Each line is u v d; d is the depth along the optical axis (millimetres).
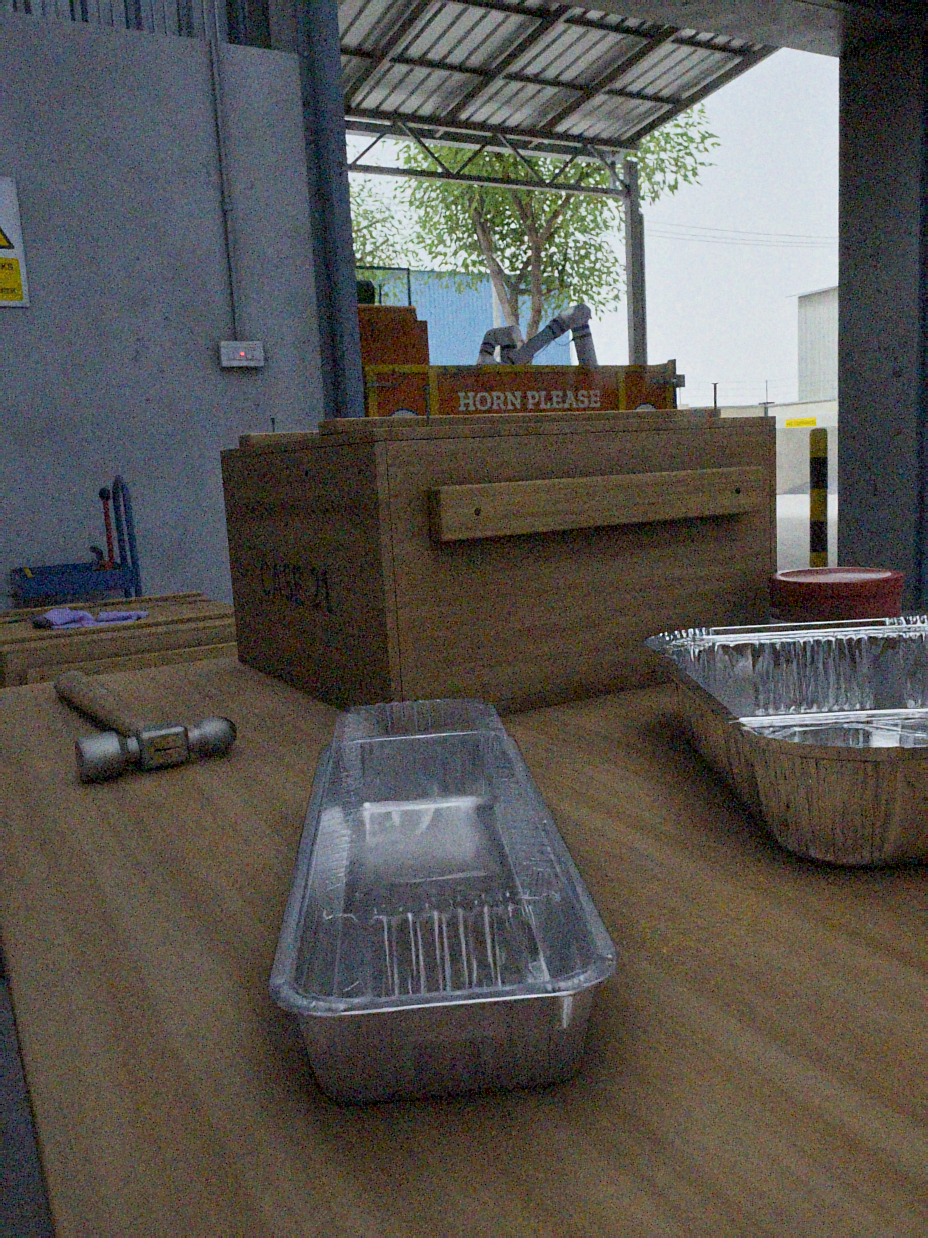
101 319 3396
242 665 1078
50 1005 393
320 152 3668
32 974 419
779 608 852
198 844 557
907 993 369
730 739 570
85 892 500
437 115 9843
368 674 788
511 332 6799
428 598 761
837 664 745
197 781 673
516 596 800
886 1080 319
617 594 849
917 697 745
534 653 814
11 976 418
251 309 3631
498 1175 286
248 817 597
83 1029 374
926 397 5345
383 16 7978
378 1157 296
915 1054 332
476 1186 282
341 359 3727
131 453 3489
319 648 877
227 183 3521
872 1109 306
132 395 3470
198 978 408
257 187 3594
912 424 5376
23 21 3192
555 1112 312
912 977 379
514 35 8469
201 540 3636
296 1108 321
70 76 3272
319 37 3552
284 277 3675
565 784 626
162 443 3535
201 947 435
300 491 871
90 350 3391
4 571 3340
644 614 866
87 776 676
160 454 3535
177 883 505
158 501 3550
